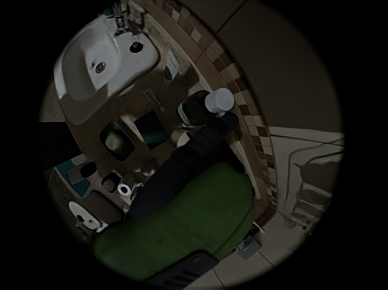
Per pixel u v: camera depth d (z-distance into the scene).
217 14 0.093
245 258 0.219
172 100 0.327
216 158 0.067
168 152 0.344
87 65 0.266
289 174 0.189
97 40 0.228
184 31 0.178
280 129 0.164
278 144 0.188
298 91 0.089
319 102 0.063
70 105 0.187
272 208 0.379
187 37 0.191
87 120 0.233
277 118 0.157
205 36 0.155
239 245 0.307
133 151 0.307
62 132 0.319
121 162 0.297
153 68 0.290
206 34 0.149
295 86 0.090
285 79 0.098
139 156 0.315
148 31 0.250
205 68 0.240
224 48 0.150
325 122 0.063
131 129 0.298
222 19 0.097
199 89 0.309
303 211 0.156
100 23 0.144
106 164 0.279
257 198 0.461
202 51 0.200
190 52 0.232
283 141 0.170
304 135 0.113
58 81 0.136
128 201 0.314
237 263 0.218
